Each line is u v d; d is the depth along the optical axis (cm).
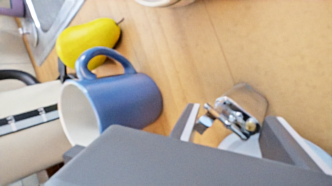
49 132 24.1
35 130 23.0
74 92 18.3
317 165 5.6
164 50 19.6
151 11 19.5
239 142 15.4
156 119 21.4
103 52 17.2
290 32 12.5
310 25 11.8
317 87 12.2
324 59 11.7
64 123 18.4
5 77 30.4
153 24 19.7
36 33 39.9
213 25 15.7
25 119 22.5
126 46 23.2
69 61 21.6
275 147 7.7
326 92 12.0
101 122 13.7
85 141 18.5
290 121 13.6
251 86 14.8
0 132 20.6
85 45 20.9
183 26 17.5
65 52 20.9
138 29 21.3
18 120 22.0
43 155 24.1
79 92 18.8
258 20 13.5
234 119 10.3
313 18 11.6
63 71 27.6
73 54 21.0
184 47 17.9
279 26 12.8
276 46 13.1
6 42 44.8
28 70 46.6
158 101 20.2
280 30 12.8
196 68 17.6
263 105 12.5
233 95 11.2
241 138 9.5
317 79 12.1
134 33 21.8
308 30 11.9
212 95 17.2
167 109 21.1
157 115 20.8
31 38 41.3
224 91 16.3
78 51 20.9
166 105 21.1
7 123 21.3
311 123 12.8
